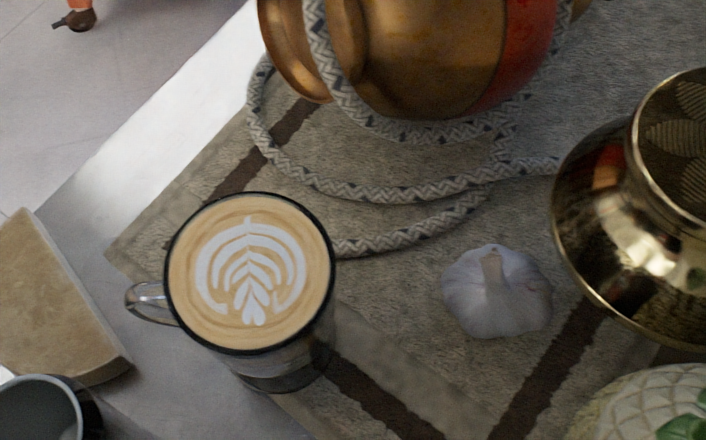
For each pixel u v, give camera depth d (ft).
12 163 5.485
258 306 1.252
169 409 1.578
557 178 1.445
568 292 1.555
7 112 5.742
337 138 1.838
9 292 1.679
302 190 1.780
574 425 1.262
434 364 1.525
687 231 1.126
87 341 1.583
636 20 1.871
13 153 5.530
